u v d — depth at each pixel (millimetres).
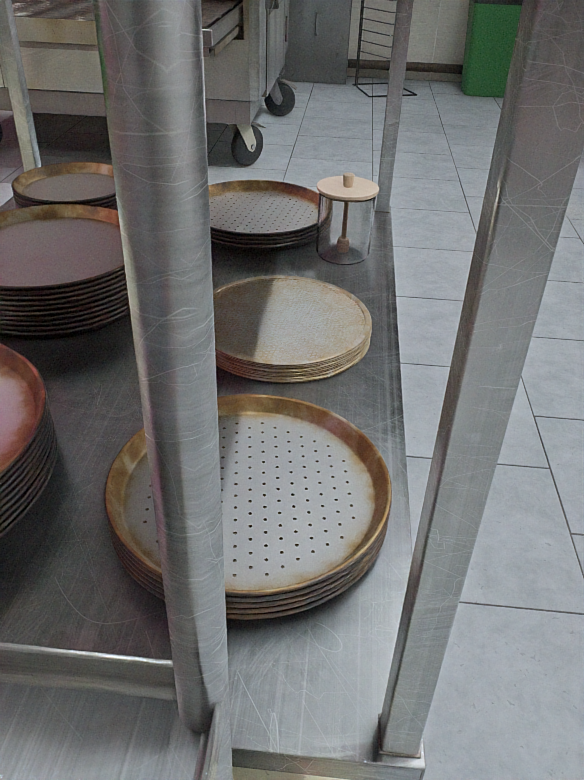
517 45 261
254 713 553
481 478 361
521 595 1046
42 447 719
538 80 249
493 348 315
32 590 643
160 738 320
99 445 814
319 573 628
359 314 1032
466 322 319
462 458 354
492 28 3531
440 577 409
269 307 1042
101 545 690
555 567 1092
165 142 165
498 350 315
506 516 1180
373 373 956
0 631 607
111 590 646
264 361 910
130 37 152
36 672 341
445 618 430
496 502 1207
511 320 306
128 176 171
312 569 632
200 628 277
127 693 337
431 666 461
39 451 713
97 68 2355
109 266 1035
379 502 696
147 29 151
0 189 2374
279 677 580
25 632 607
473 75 3679
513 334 310
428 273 1942
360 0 3841
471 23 3563
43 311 971
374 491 717
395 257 2022
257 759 537
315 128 3126
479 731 872
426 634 441
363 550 629
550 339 1668
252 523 676
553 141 261
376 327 1059
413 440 1338
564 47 242
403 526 724
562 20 237
